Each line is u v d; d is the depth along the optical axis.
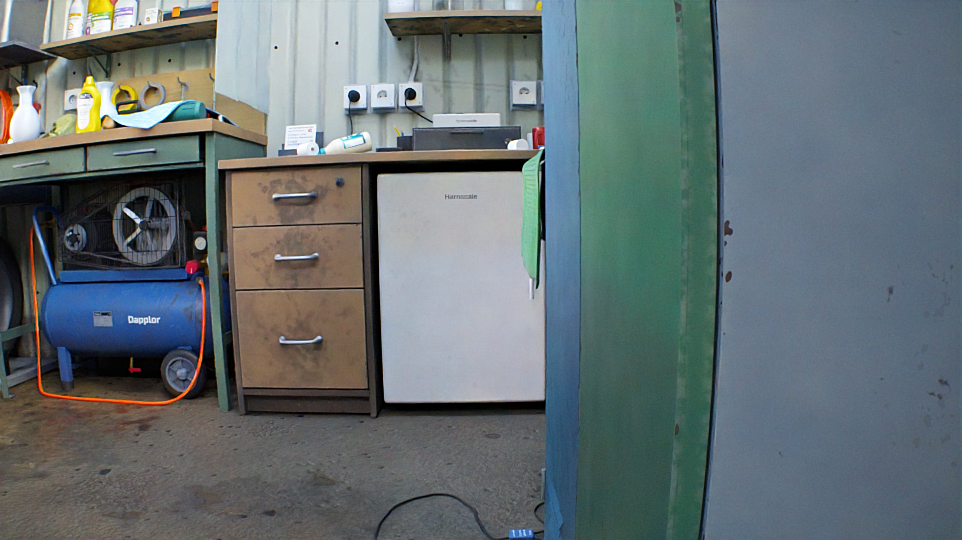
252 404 1.898
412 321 1.870
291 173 1.787
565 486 0.719
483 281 1.860
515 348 1.884
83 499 1.224
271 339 1.841
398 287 1.858
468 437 1.729
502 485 1.413
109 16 2.100
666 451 0.322
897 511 0.315
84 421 1.745
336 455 1.590
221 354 1.899
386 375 1.888
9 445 1.483
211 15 2.040
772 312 0.300
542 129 2.015
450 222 1.839
